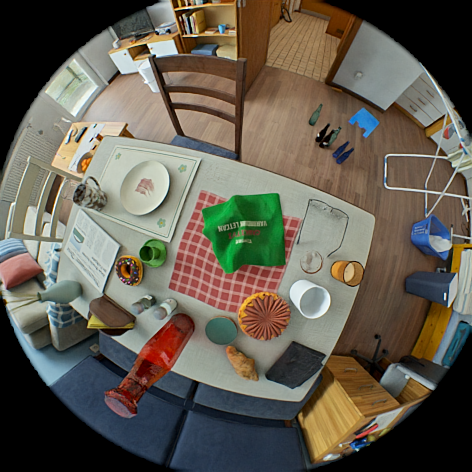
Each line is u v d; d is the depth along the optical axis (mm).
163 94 505
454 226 1163
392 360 1041
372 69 854
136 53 1073
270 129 1251
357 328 1094
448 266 1118
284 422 689
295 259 423
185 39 974
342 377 725
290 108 1275
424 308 1085
